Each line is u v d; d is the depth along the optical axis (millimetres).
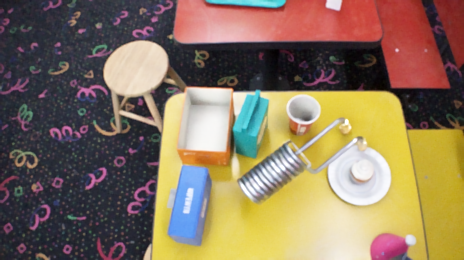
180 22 1365
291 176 932
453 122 1921
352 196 1027
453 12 1393
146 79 1617
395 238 882
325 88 2064
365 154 1081
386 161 1075
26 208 1847
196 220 923
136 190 1863
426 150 1387
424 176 1340
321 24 1323
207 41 1316
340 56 2157
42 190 1889
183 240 957
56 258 1723
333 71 2112
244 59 2184
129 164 1929
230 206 1046
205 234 1015
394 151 1088
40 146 2009
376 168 1066
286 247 985
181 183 967
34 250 1744
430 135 1414
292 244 988
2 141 2039
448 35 1451
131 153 1957
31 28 2433
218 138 1140
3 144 2030
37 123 2078
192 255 991
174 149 1135
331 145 1110
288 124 1150
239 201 1051
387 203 1019
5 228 1802
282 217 1023
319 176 1069
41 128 2061
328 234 993
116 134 2013
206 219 1034
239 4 1366
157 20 2369
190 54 2225
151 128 2016
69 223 1801
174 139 1151
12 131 2065
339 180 1058
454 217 1260
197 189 958
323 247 978
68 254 1730
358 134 1121
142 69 1645
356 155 1086
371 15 1333
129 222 1790
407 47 1614
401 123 1128
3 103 2161
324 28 1314
